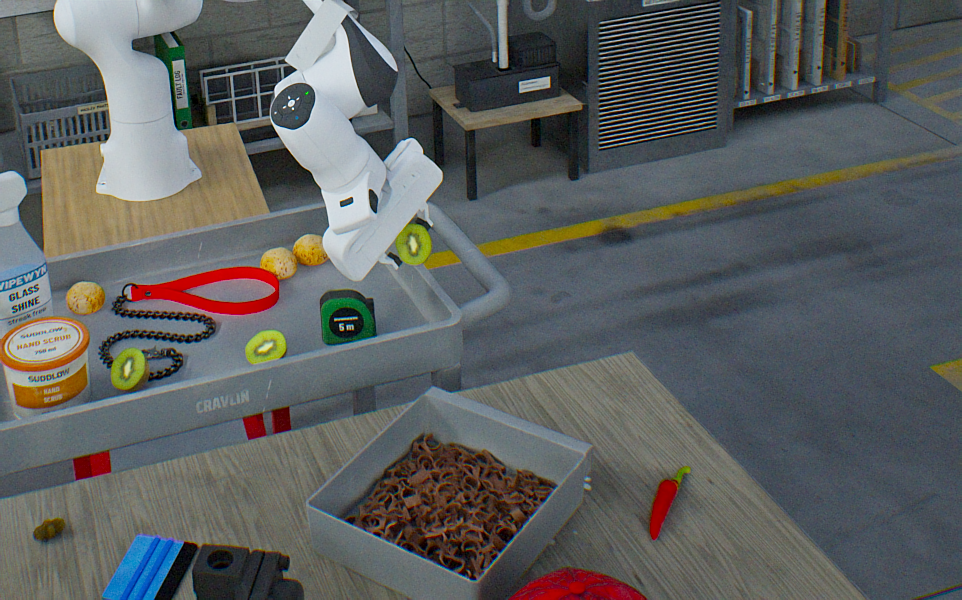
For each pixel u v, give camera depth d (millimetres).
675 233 3734
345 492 1542
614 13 3978
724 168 4087
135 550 1520
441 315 1917
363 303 1906
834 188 3917
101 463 2719
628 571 1441
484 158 4270
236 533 1541
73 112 3812
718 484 1561
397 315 1981
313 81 1856
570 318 3368
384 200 1877
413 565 1402
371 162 1831
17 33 4162
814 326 3260
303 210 2196
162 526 1561
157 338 1962
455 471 1578
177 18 2312
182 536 1543
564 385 1763
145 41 4281
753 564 1438
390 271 2102
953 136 4184
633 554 1465
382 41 4504
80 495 1624
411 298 2022
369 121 4060
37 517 1592
